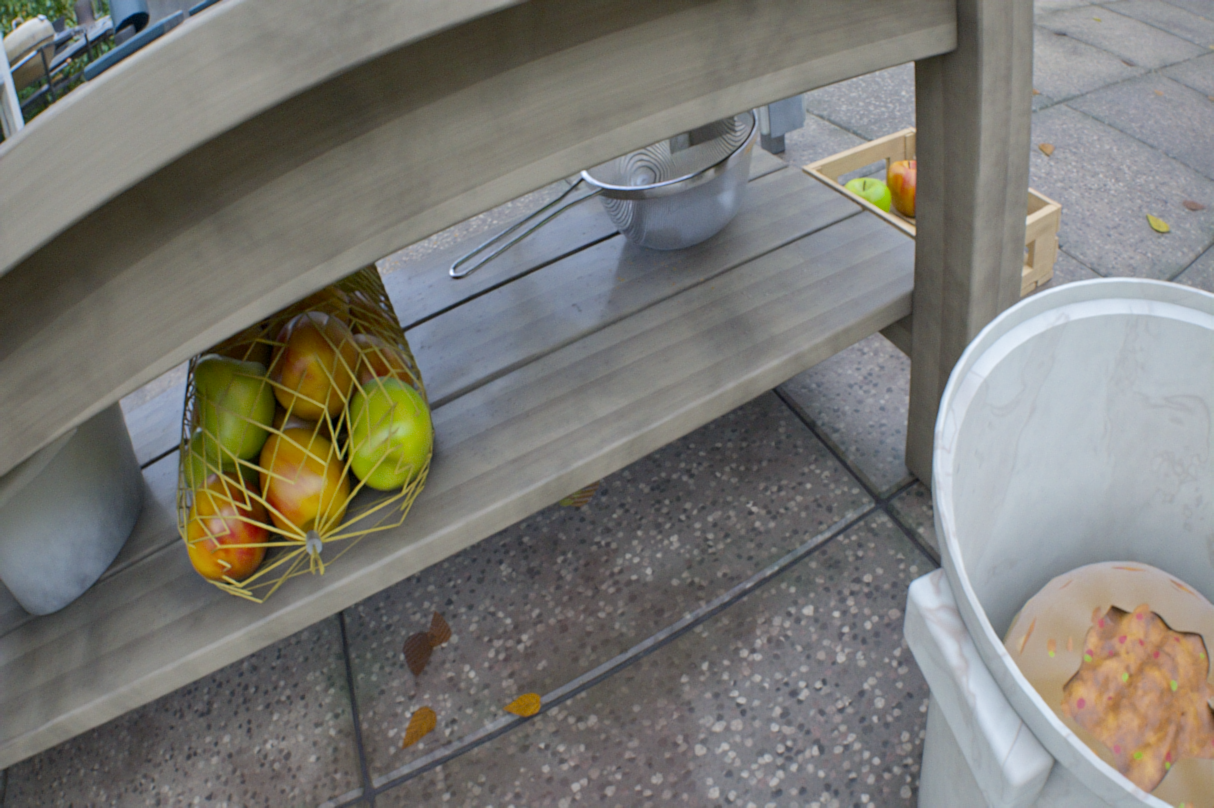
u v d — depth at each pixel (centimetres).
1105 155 109.3
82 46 429.9
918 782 45.1
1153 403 39.2
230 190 29.2
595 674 57.5
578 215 79.7
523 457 51.8
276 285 31.9
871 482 66.6
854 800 45.4
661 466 73.5
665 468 73.1
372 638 63.2
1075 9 189.9
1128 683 33.8
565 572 65.6
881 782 45.8
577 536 68.6
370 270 64.6
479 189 34.7
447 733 55.0
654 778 49.8
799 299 60.1
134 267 28.1
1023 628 39.1
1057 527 45.0
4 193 20.0
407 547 47.2
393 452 47.7
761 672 54.6
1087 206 97.1
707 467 72.2
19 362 26.3
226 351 45.4
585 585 64.1
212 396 44.0
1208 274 79.1
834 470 68.5
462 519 48.3
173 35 21.7
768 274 63.8
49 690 40.8
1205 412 36.8
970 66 43.6
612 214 73.1
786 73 39.4
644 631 59.5
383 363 53.7
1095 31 170.0
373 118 31.1
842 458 70.1
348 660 62.4
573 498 72.1
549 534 69.4
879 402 74.3
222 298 30.8
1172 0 205.2
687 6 35.4
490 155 34.3
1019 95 45.5
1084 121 121.3
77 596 48.1
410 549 47.2
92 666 42.4
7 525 41.5
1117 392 40.0
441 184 33.8
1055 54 154.3
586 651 59.0
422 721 55.9
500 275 72.8
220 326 31.3
